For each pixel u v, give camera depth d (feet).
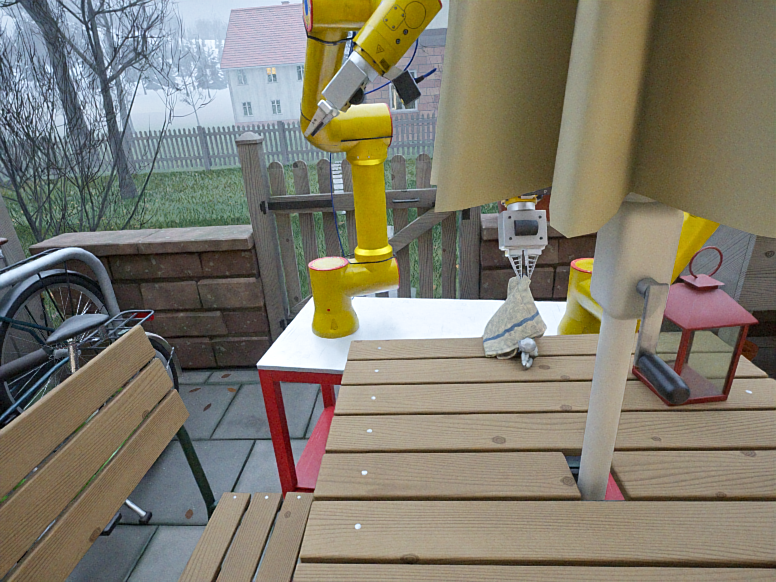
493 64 1.136
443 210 1.251
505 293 6.808
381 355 3.121
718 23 0.928
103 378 2.435
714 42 0.941
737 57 0.891
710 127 0.963
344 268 4.149
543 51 1.185
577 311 3.808
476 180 1.231
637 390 2.591
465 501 1.949
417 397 2.653
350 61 2.341
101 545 4.590
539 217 2.911
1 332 5.151
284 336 4.378
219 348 7.461
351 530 1.848
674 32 1.054
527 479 2.039
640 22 0.931
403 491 2.018
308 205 6.599
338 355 3.982
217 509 3.158
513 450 2.233
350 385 2.840
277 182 6.601
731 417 2.335
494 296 6.839
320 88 3.050
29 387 5.699
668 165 1.099
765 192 0.863
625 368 1.772
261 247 6.851
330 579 1.661
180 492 5.176
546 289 6.734
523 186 1.306
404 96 2.424
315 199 6.575
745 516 1.800
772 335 6.834
